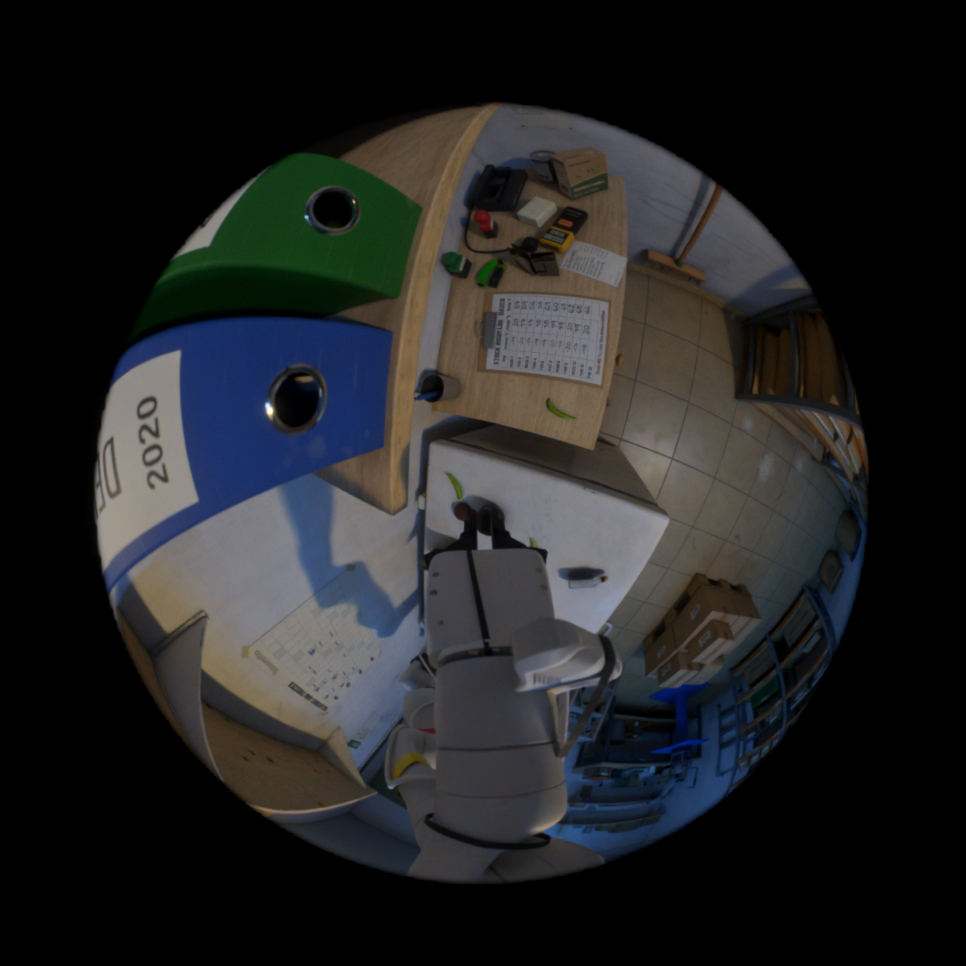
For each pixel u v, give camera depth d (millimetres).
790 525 657
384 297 105
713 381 769
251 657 250
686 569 1160
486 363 553
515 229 368
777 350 345
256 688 243
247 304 60
